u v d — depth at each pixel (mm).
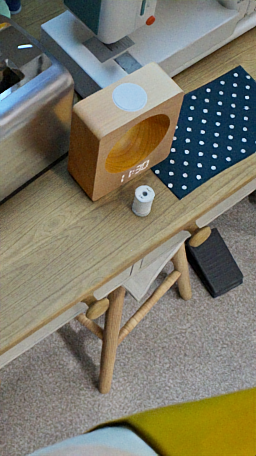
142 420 479
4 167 1255
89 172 1282
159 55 1372
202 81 1449
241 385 1957
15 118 1194
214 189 1348
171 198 1341
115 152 1335
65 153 1362
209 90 1439
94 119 1199
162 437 460
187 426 462
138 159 1327
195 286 2078
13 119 1193
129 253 1297
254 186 1507
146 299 2064
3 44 1236
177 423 466
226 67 1463
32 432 1915
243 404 469
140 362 1989
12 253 1300
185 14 1414
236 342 2008
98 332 1824
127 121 1196
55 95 1219
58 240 1309
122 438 470
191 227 1410
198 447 451
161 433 463
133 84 1225
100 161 1241
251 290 2070
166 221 1322
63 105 1248
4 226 1322
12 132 1201
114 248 1302
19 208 1336
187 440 455
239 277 2049
